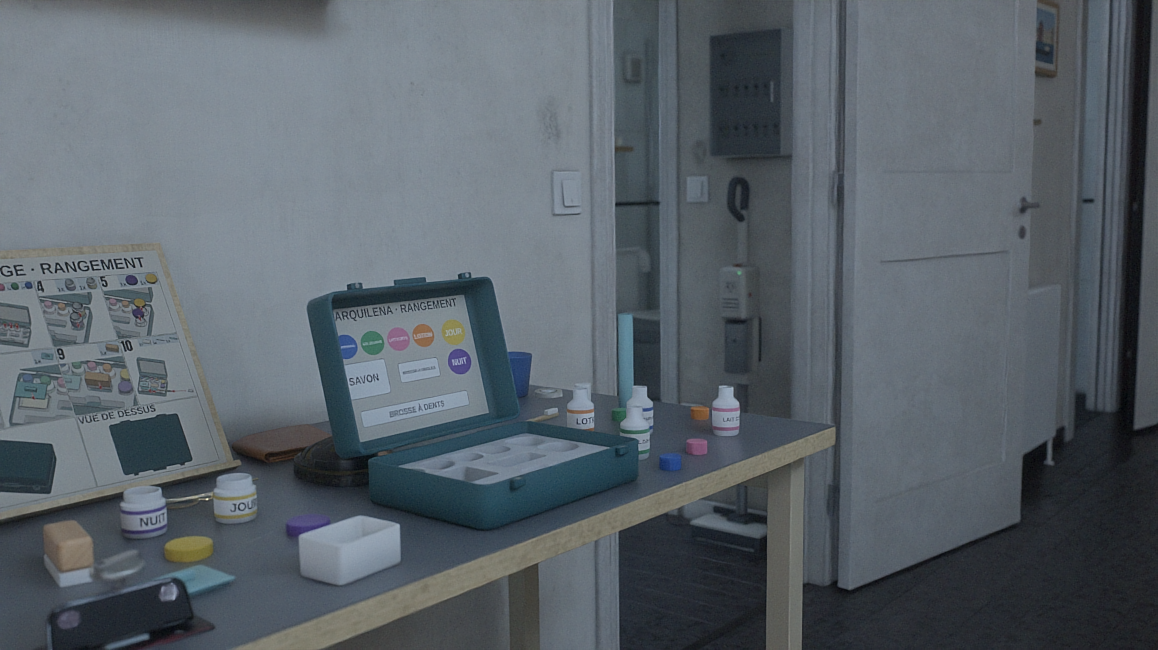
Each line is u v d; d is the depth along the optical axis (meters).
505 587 2.109
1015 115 3.449
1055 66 4.374
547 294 2.148
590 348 2.260
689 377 3.753
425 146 1.882
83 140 1.428
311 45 1.691
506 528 1.170
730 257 3.605
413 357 1.413
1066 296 4.741
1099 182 5.354
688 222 3.693
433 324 1.449
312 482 1.360
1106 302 5.399
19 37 1.358
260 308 1.652
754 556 3.397
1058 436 4.747
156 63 1.499
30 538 1.152
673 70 3.655
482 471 1.282
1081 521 3.693
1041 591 3.066
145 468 1.335
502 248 2.043
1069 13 4.533
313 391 1.736
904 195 3.095
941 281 3.267
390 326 1.395
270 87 1.640
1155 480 4.183
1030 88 3.496
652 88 6.571
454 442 1.370
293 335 1.700
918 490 3.263
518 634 2.029
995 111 3.388
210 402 1.434
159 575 1.037
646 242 6.624
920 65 3.110
